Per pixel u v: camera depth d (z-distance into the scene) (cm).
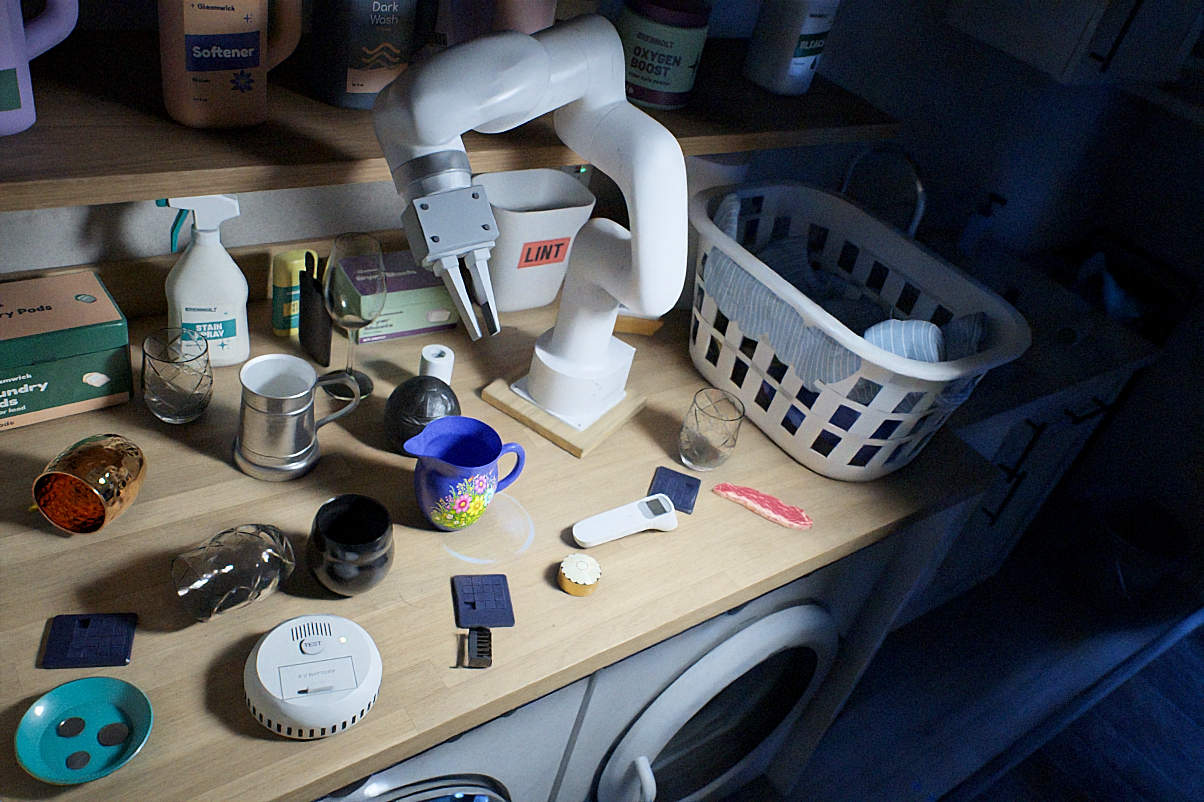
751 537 130.7
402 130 91.1
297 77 115.6
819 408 137.6
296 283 137.0
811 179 212.5
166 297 125.6
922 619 271.1
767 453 146.2
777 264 162.8
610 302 130.2
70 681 90.0
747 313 142.2
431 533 117.9
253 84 99.2
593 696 135.7
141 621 99.3
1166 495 310.1
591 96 107.2
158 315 138.5
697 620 120.5
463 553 116.6
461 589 111.3
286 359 118.4
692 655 148.0
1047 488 253.2
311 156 100.7
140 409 123.0
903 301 224.7
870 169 223.4
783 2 145.5
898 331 125.7
